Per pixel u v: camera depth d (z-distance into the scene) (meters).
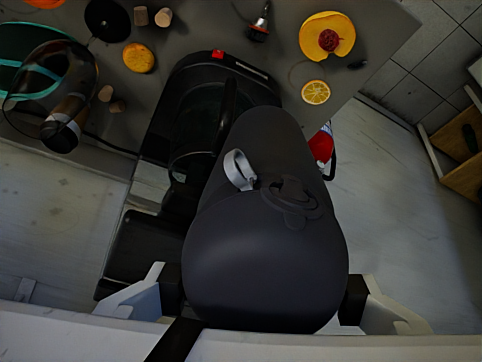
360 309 0.122
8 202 0.499
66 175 0.582
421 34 1.254
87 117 0.527
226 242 0.100
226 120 0.351
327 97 0.513
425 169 1.467
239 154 0.128
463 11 1.156
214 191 0.138
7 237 0.470
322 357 0.079
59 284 0.475
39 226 0.506
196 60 0.432
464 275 1.126
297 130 0.229
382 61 0.454
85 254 0.523
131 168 0.646
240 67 0.446
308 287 0.101
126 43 0.447
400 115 1.631
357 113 1.397
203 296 0.106
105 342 0.079
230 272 0.100
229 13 0.409
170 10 0.404
